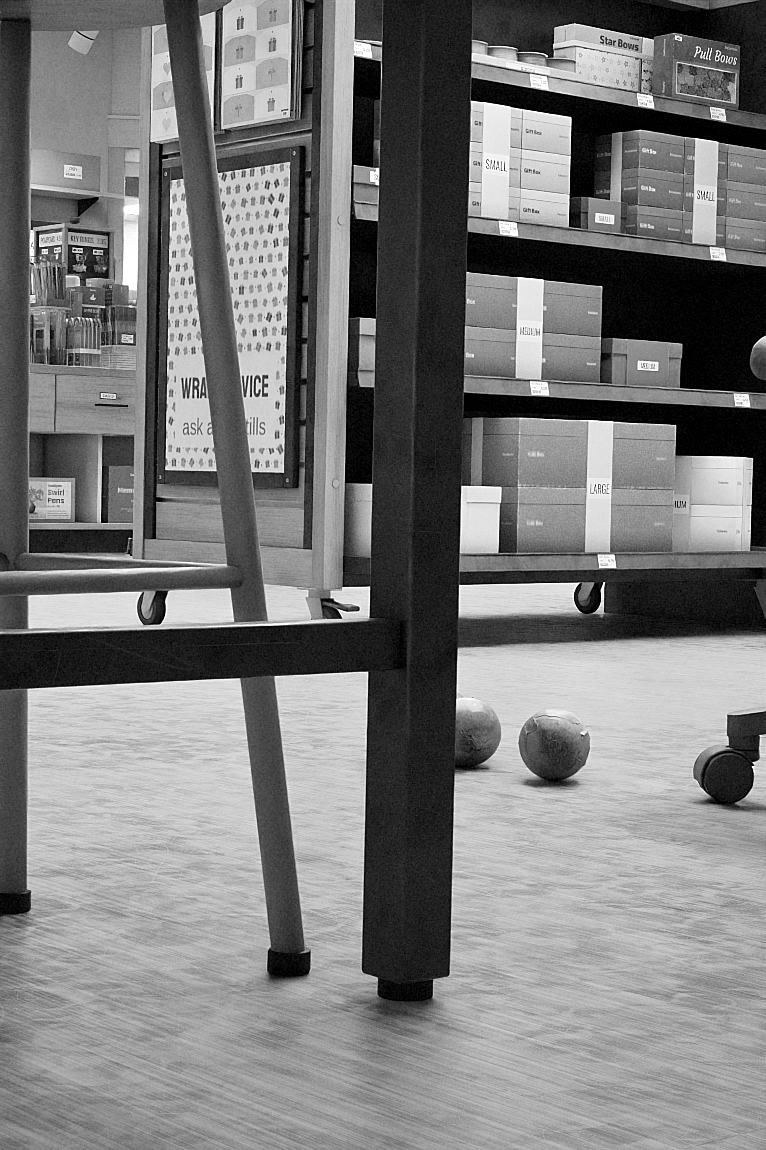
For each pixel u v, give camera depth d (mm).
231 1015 1282
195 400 4248
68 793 2146
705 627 4829
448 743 1327
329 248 3930
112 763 2373
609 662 3839
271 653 1249
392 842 1318
